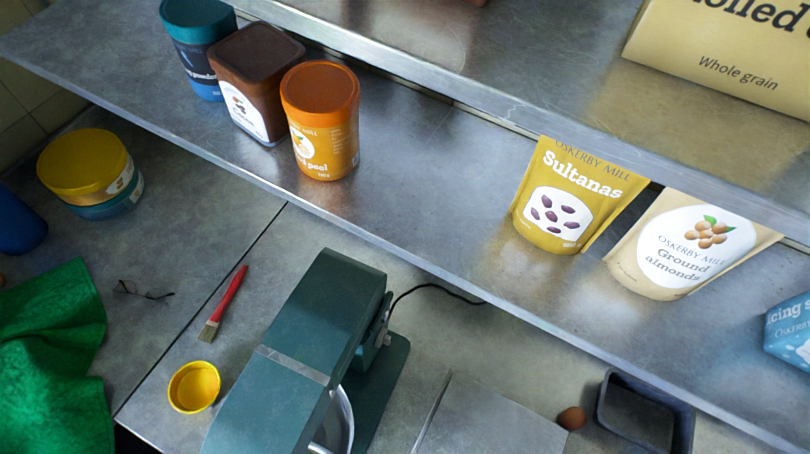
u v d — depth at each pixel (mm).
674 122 321
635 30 334
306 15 362
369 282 748
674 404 1020
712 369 535
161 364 1035
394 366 1021
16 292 1097
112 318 1082
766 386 529
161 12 603
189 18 602
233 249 1193
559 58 349
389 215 619
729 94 338
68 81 712
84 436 938
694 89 340
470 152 684
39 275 1122
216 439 615
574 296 573
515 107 330
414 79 357
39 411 882
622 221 636
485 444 913
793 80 312
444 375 1058
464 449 906
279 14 374
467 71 336
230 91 612
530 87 331
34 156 1243
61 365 975
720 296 585
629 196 496
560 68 343
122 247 1178
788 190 295
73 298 1097
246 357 1053
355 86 553
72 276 1125
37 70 732
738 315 573
